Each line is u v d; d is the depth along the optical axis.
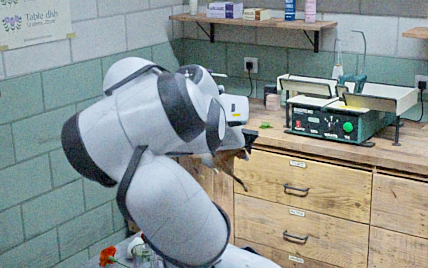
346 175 2.835
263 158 3.063
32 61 3.020
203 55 3.877
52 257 3.322
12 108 2.968
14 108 2.978
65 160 3.288
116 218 3.680
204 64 3.891
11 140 2.992
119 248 1.987
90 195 3.477
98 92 3.405
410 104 2.814
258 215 3.169
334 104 2.901
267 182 3.086
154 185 0.898
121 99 0.930
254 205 3.167
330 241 2.971
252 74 3.715
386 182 2.736
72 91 3.254
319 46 3.431
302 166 2.949
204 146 1.314
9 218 3.055
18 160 3.043
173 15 3.678
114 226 3.679
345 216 2.893
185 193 0.920
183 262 0.984
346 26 3.316
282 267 3.168
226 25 3.729
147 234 0.950
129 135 0.915
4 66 2.899
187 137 0.930
